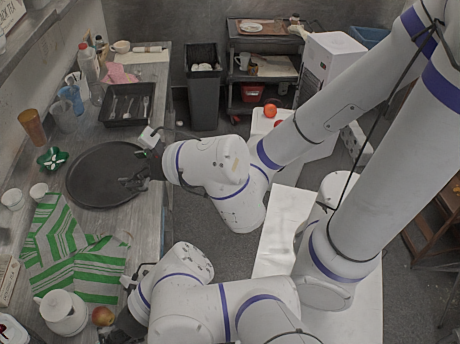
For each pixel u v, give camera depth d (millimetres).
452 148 350
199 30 2606
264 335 337
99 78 1791
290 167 2134
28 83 1271
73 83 1500
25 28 811
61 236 1012
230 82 2525
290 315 381
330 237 609
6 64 666
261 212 712
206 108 2609
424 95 351
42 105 1411
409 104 383
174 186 2364
